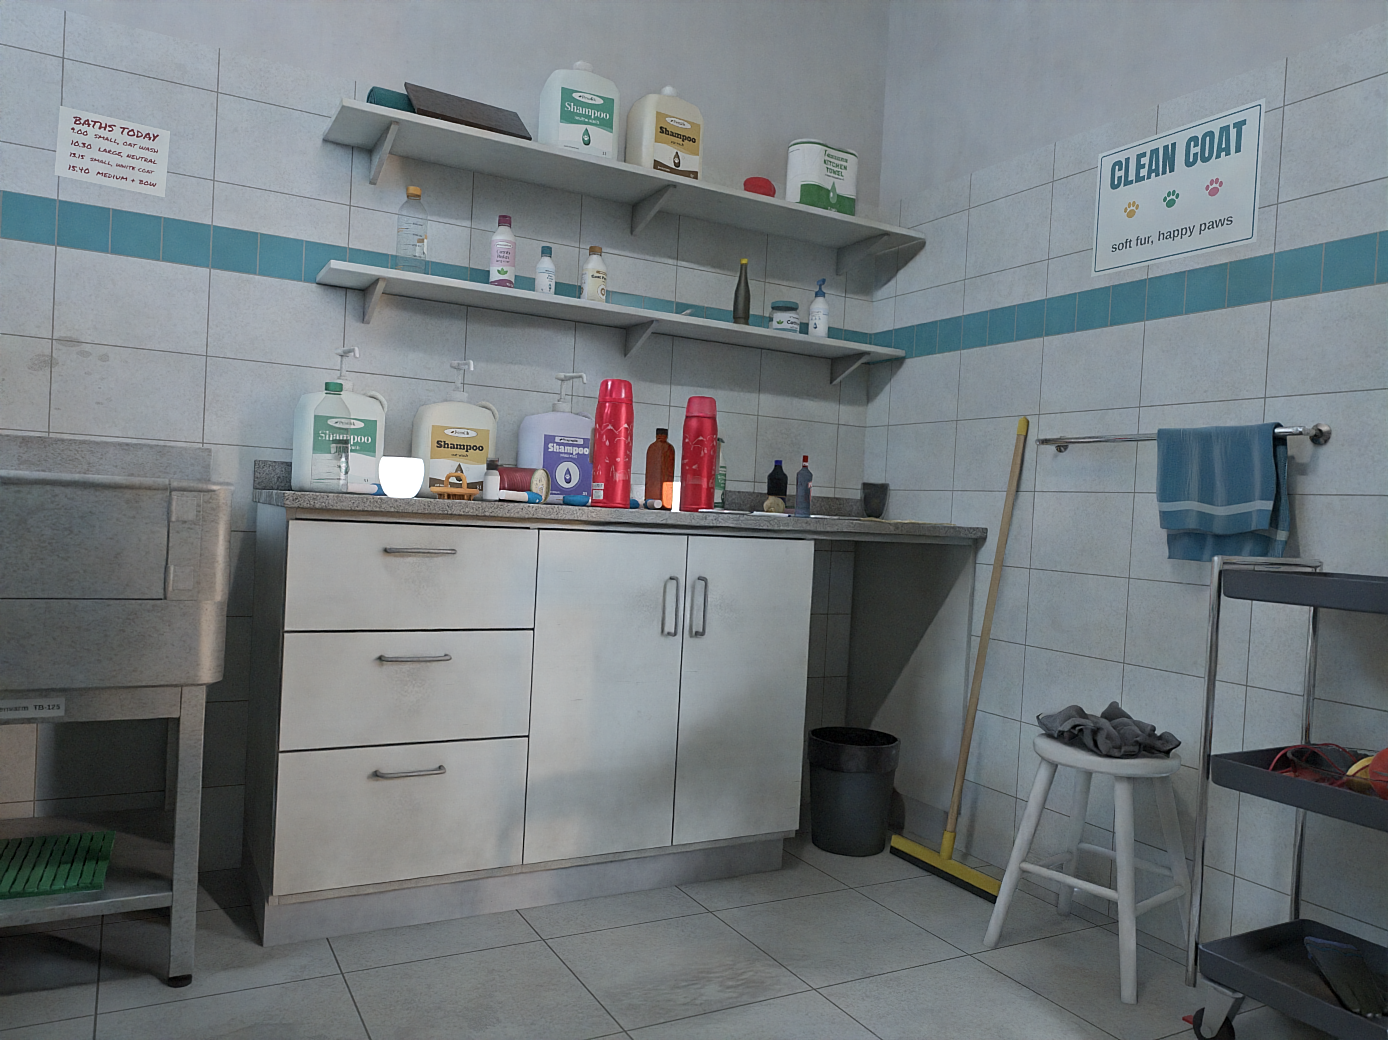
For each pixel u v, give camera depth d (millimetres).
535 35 2683
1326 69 2021
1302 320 2045
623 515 2239
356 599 1994
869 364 3249
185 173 2294
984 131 2854
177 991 1811
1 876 1805
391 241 2518
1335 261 1993
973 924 2306
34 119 2153
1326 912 1964
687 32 2897
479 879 2210
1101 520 2451
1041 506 2614
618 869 2372
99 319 2226
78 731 2241
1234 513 2058
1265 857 2072
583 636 2230
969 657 2809
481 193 2621
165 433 2298
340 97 2446
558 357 2742
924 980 2010
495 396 2663
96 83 2204
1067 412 2552
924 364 3022
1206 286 2232
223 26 2327
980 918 2343
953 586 2852
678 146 2679
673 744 2350
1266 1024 1902
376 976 1907
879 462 3188
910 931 2247
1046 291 2625
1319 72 2033
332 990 1845
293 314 2417
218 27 2322
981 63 2874
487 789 2139
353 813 2009
